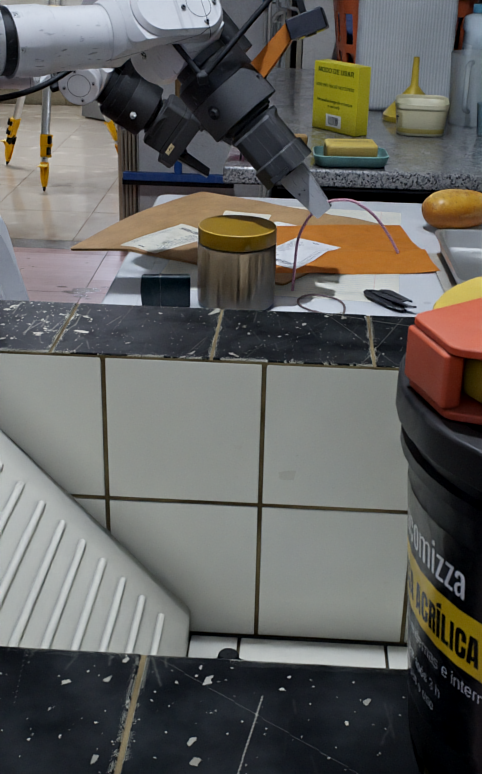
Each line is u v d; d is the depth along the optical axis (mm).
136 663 607
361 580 1103
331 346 1049
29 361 1027
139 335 1064
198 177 4125
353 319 1118
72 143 6241
